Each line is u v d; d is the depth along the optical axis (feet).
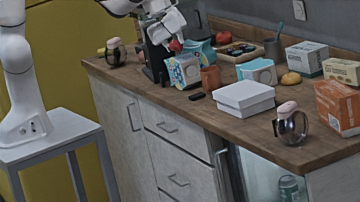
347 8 10.431
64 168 14.469
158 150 11.949
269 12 12.128
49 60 14.064
